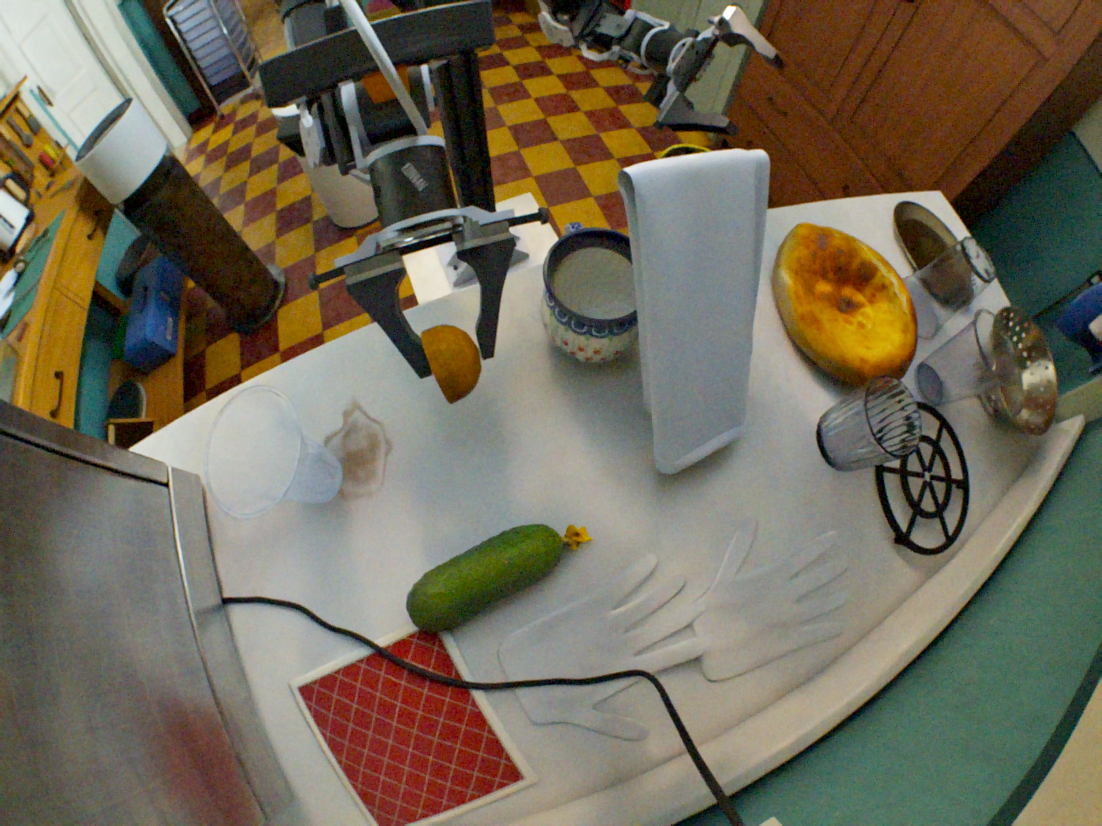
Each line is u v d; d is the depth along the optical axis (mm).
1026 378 437
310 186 1566
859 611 355
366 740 296
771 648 340
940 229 514
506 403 393
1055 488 337
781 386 415
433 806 282
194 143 1700
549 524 366
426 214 240
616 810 262
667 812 241
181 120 1579
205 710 222
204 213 908
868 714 262
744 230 263
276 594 330
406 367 397
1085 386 363
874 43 749
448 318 414
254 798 216
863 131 981
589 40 438
